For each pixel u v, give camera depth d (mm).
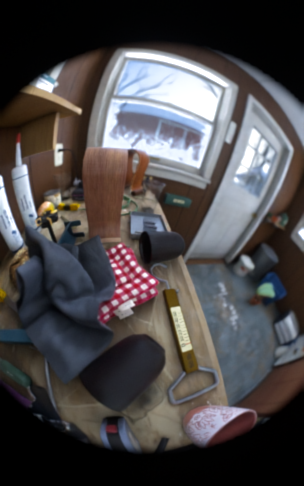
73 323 121
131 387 66
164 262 307
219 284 1442
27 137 110
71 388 65
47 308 114
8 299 100
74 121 336
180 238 281
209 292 1319
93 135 480
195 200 954
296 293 924
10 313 98
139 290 196
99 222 298
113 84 251
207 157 708
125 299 181
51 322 99
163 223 425
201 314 218
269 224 1323
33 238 100
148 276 221
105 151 184
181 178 795
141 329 178
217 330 965
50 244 116
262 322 1040
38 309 103
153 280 217
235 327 996
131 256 251
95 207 257
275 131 405
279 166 724
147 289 203
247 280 1608
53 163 351
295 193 915
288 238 1193
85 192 215
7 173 121
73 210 396
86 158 170
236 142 578
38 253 123
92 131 458
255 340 851
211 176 808
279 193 933
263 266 1415
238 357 718
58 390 50
